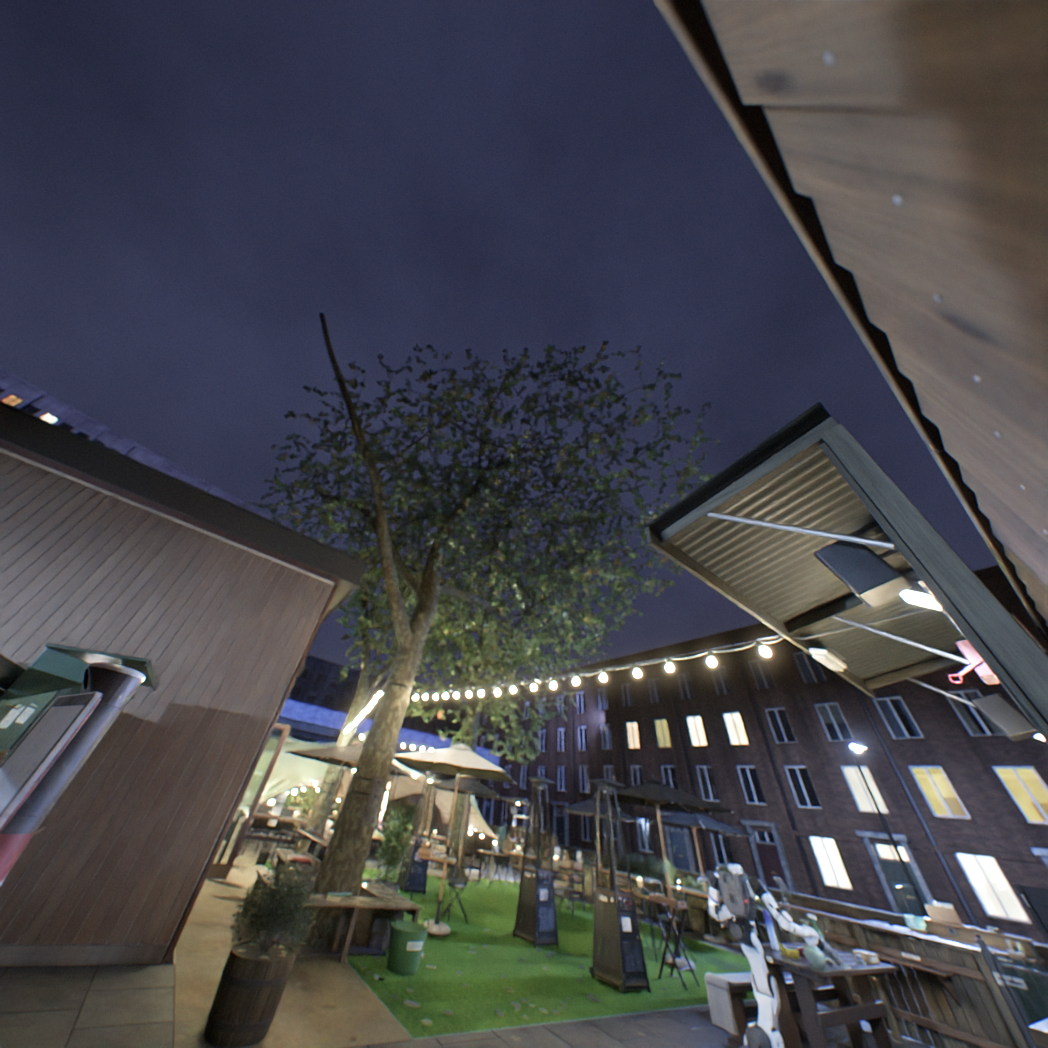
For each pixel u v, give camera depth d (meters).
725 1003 3.564
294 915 2.921
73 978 2.891
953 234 0.211
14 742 2.876
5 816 0.430
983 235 0.193
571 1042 3.178
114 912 3.295
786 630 2.496
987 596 0.953
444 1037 2.945
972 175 0.179
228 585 5.028
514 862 13.828
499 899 8.355
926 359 0.370
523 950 5.285
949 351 0.326
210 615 4.749
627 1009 3.995
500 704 8.496
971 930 5.338
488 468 12.867
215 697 4.396
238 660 4.699
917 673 2.852
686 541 2.030
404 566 8.260
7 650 3.638
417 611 7.597
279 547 5.363
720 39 0.298
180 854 3.674
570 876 8.720
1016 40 0.122
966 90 0.146
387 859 5.947
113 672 0.596
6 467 4.267
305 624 5.372
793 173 0.345
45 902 3.121
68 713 0.538
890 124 0.207
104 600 4.224
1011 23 0.120
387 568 6.979
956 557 1.030
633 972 4.561
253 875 6.839
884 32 0.163
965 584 0.994
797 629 2.460
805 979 3.392
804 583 2.250
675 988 4.818
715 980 3.698
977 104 0.145
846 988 3.989
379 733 5.846
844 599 2.330
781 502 1.843
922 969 4.269
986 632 0.928
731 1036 3.777
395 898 4.764
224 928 4.295
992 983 4.054
